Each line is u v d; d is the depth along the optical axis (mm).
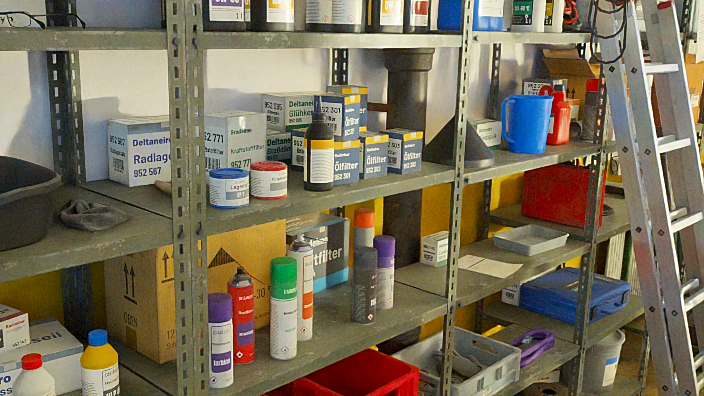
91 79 1800
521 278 2460
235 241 1841
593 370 3357
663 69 2645
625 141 2533
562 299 3111
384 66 2491
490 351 2831
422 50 2391
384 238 2083
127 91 1875
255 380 1670
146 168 1781
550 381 3484
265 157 1847
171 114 1372
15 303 1759
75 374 1600
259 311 1944
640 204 2528
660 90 2829
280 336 1760
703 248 2777
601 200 2897
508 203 3332
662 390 2569
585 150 2639
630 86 2520
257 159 1825
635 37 2484
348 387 2394
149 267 1700
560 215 2983
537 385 3338
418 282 2334
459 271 2448
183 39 1363
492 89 3014
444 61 2808
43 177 1404
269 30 1601
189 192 1432
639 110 2510
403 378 2126
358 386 2362
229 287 1712
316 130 1728
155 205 1592
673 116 2809
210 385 1626
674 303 2522
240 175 1570
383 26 1852
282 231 1956
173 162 1393
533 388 3309
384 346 2638
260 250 1913
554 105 2650
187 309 1476
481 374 2380
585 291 2856
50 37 1189
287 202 1647
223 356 1612
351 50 2434
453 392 2300
